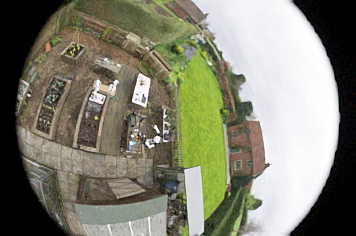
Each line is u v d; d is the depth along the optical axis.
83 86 2.942
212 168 9.558
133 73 5.370
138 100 4.413
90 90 2.784
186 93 9.414
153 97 6.171
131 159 4.026
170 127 5.545
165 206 2.174
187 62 11.208
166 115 5.569
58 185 1.001
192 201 3.060
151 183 4.305
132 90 5.086
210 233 4.258
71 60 2.167
